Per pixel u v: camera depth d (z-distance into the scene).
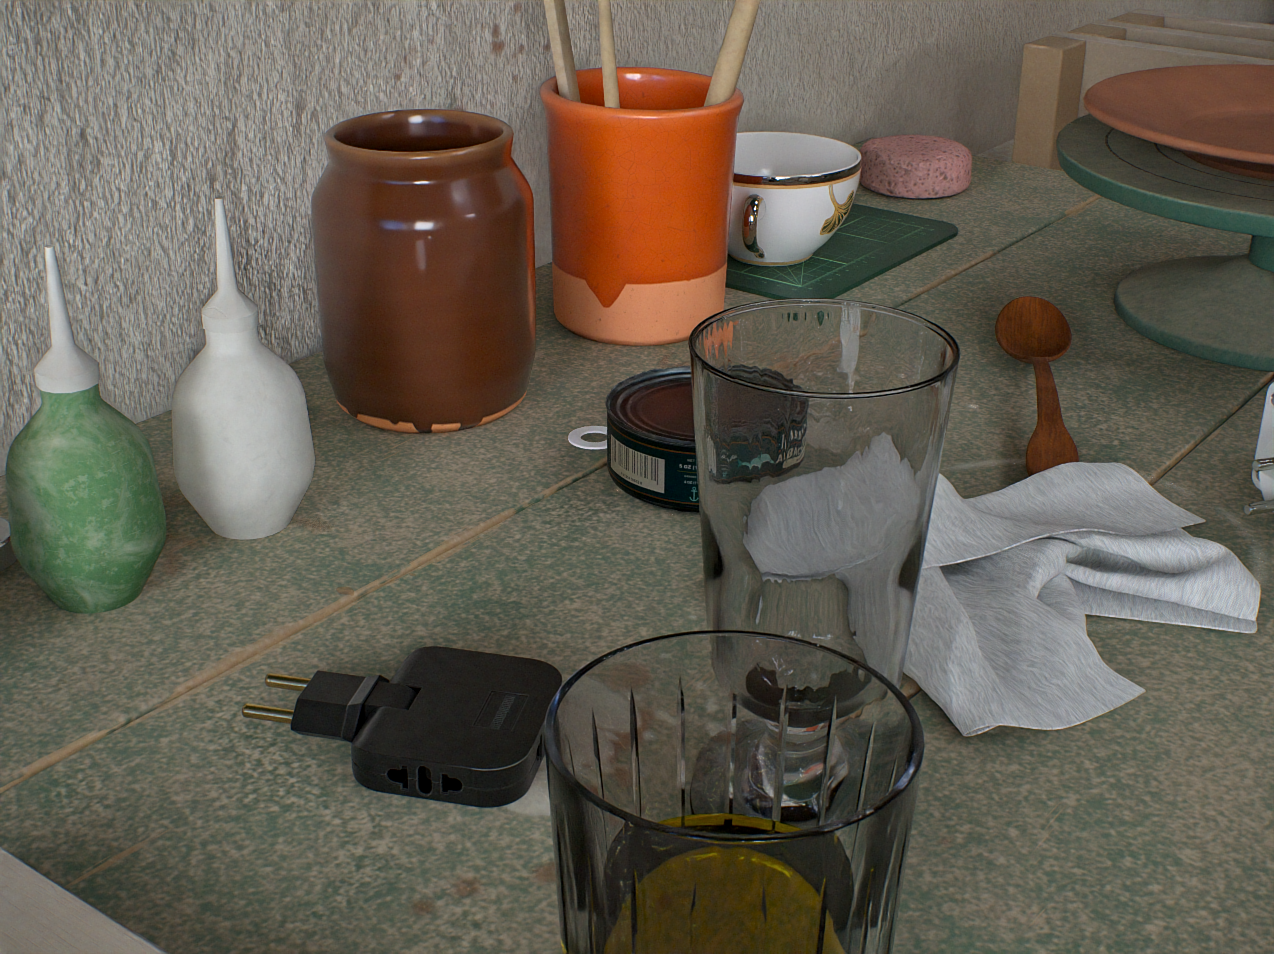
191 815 0.530
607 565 0.677
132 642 0.622
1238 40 1.217
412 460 0.764
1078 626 0.617
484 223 0.752
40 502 0.611
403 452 0.772
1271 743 0.569
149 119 0.770
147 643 0.621
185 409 0.668
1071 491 0.722
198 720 0.577
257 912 0.489
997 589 0.640
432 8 0.894
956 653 0.587
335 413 0.811
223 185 0.813
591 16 0.999
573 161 0.858
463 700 0.559
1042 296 0.967
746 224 0.944
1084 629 0.618
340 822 0.527
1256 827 0.528
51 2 0.715
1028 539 0.659
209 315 0.662
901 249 1.032
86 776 0.547
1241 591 0.640
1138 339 0.907
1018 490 0.721
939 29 1.343
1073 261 1.024
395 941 0.478
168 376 0.817
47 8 0.714
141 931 0.481
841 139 1.266
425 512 0.718
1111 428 0.802
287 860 0.510
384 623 0.635
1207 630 0.635
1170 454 0.776
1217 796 0.542
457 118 0.805
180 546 0.689
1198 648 0.624
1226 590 0.640
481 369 0.777
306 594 0.654
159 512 0.639
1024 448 0.781
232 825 0.525
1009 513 0.711
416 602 0.650
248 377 0.666
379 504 0.724
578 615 0.642
